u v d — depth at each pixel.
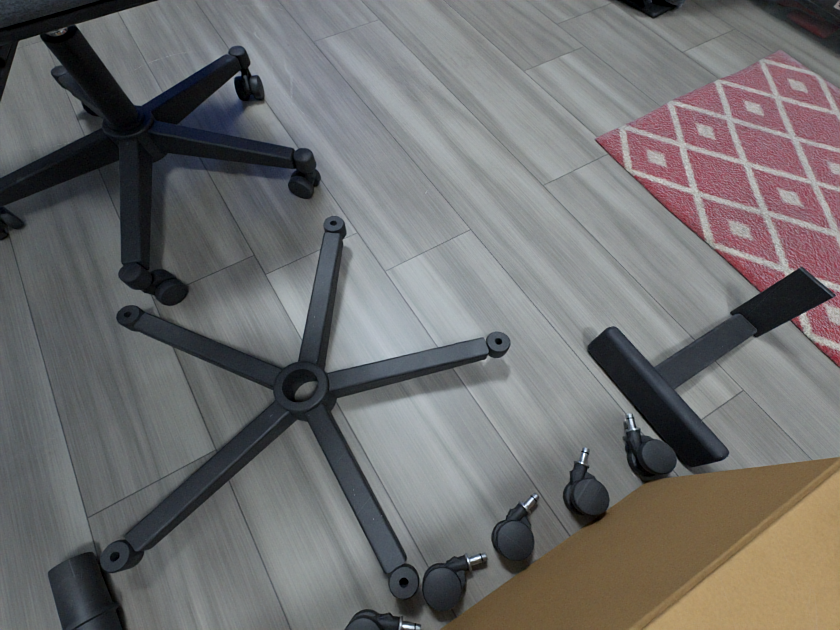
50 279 0.775
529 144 0.918
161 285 0.713
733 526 0.335
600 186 0.868
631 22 1.103
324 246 0.721
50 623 0.553
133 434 0.657
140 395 0.683
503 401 0.677
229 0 1.146
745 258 0.785
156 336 0.652
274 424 0.604
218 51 1.054
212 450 0.646
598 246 0.805
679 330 0.730
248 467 0.635
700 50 1.054
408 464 0.637
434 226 0.825
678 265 0.786
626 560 0.398
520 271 0.781
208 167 0.891
